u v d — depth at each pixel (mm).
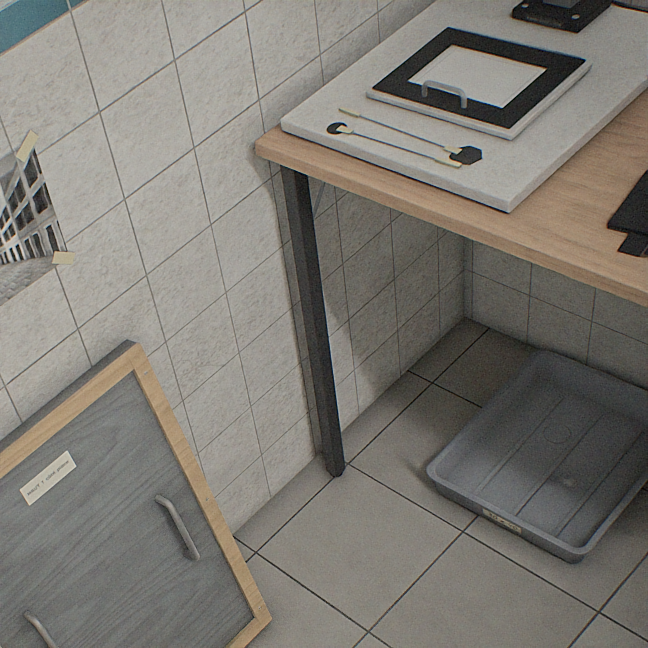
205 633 1971
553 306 2274
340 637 2015
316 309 1911
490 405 2227
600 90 1522
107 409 1684
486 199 1431
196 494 1844
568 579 1995
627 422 2204
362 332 2223
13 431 1616
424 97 1572
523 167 1442
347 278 2088
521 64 1585
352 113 1609
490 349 2429
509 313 2393
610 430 2199
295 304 2004
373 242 2094
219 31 1548
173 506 1778
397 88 1604
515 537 2081
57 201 1481
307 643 2022
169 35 1485
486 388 2353
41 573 1694
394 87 1607
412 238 2190
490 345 2437
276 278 1924
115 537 1769
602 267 1318
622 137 1481
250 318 1924
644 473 2033
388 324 2283
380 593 2061
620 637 1896
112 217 1569
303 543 2179
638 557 1994
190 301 1784
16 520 1635
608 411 2233
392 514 2180
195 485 1836
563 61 1558
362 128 1585
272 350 2021
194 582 1915
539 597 1982
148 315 1726
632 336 2160
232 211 1753
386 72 1674
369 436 2332
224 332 1889
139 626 1860
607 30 1621
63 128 1430
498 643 1938
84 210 1524
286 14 1629
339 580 2101
